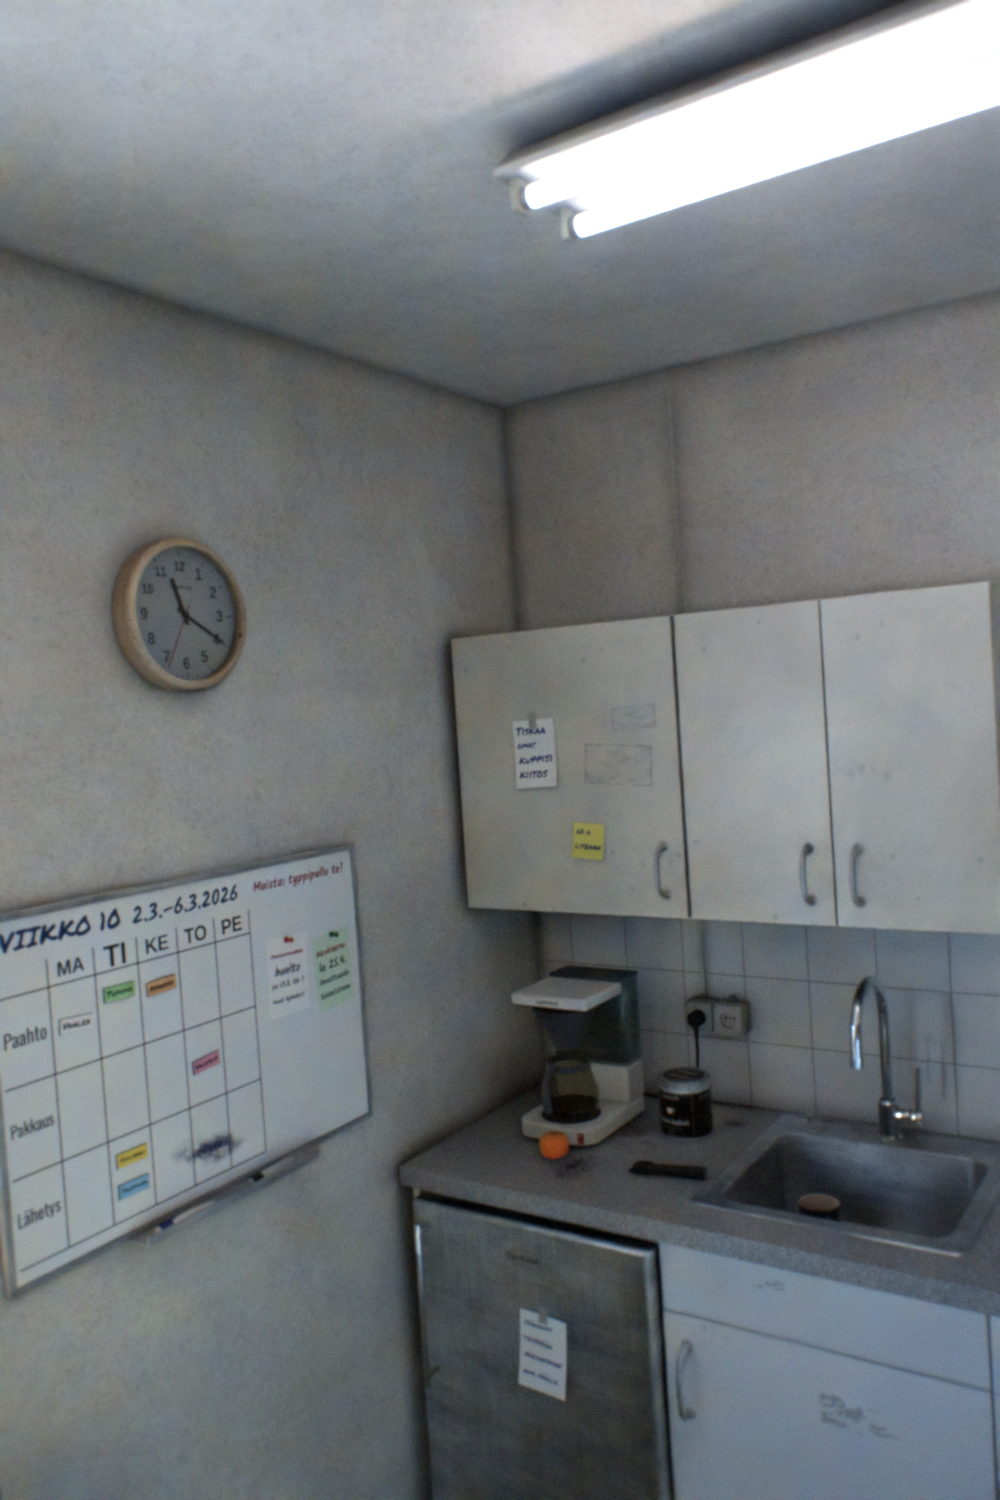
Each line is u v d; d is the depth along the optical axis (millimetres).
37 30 1230
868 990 2300
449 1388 2410
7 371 1772
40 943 1769
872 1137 2429
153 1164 1929
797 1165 2475
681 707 2351
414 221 1771
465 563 2756
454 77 1375
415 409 2616
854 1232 2011
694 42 1334
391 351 2400
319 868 2284
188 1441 1985
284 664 2243
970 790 2054
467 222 1787
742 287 2155
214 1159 2037
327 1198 2289
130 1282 1898
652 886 2413
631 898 2442
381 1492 2390
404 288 2048
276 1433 2154
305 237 1804
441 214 1752
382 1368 2407
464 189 1673
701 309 2264
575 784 2499
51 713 1814
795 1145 2478
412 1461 2476
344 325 2221
